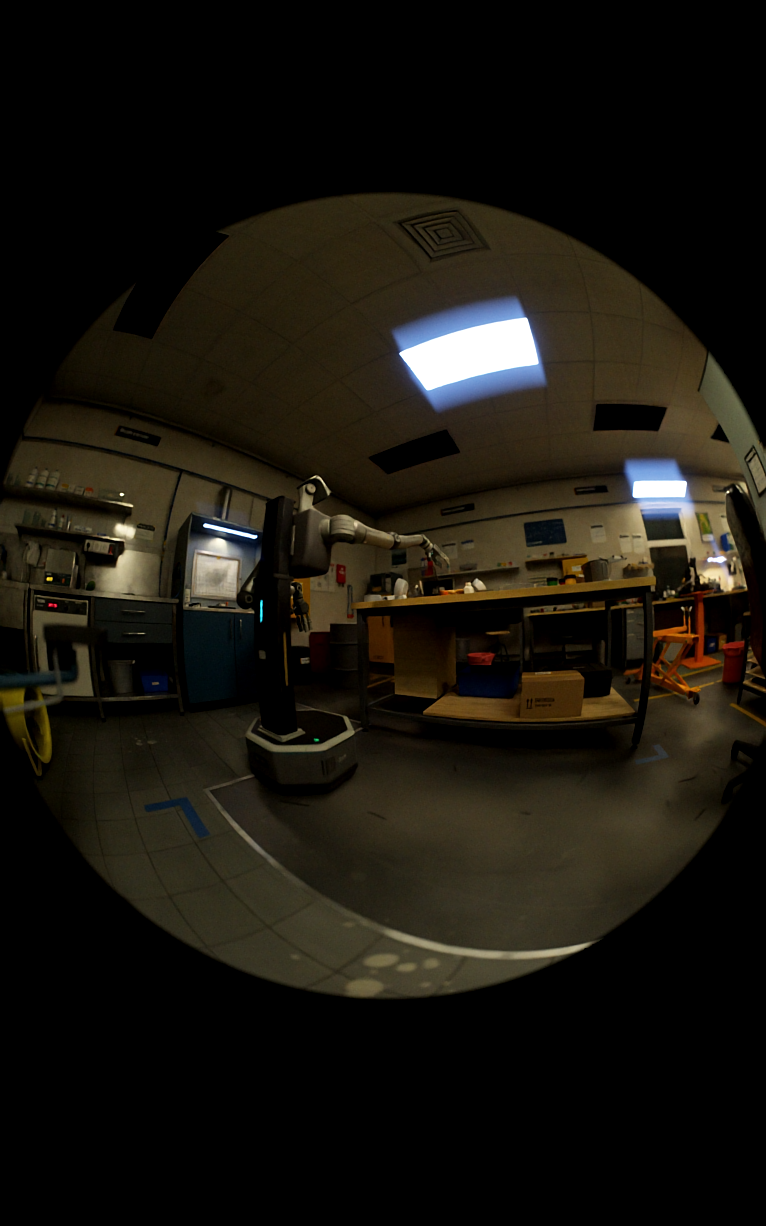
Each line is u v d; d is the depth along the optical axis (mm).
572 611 2460
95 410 708
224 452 2341
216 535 2207
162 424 1528
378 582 4565
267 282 570
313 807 732
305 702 2161
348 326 1172
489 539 3827
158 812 398
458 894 302
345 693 2527
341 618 4029
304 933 151
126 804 322
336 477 3602
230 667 1816
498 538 3748
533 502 3450
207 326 760
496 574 3739
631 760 614
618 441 1988
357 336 1286
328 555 1122
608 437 2000
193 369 1140
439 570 4256
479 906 240
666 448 1590
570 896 152
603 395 1392
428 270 623
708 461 1126
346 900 297
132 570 1511
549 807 580
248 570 2544
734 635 915
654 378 741
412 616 1849
